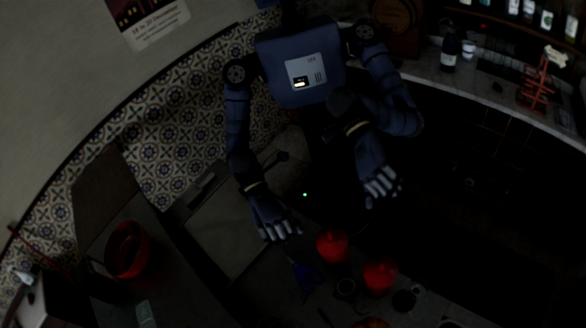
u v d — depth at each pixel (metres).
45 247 1.038
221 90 1.835
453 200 1.581
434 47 1.362
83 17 0.854
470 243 1.336
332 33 0.712
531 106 0.810
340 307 0.609
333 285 0.658
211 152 1.998
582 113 0.615
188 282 0.578
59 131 0.995
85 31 0.904
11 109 0.685
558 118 0.720
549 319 0.744
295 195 1.997
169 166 1.732
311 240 0.771
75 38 0.874
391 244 1.526
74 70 0.950
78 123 1.085
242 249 0.796
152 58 1.317
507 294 1.016
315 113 1.143
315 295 0.651
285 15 0.663
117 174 1.010
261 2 0.582
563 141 0.706
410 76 1.212
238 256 0.781
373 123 0.554
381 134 1.756
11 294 0.754
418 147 1.574
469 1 0.883
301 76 0.785
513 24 0.761
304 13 1.946
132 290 0.587
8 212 0.770
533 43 0.838
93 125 1.171
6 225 0.758
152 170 1.627
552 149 0.786
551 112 0.777
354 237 1.532
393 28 1.135
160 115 1.527
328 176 1.510
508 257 1.160
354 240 1.529
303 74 0.780
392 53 1.390
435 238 1.449
